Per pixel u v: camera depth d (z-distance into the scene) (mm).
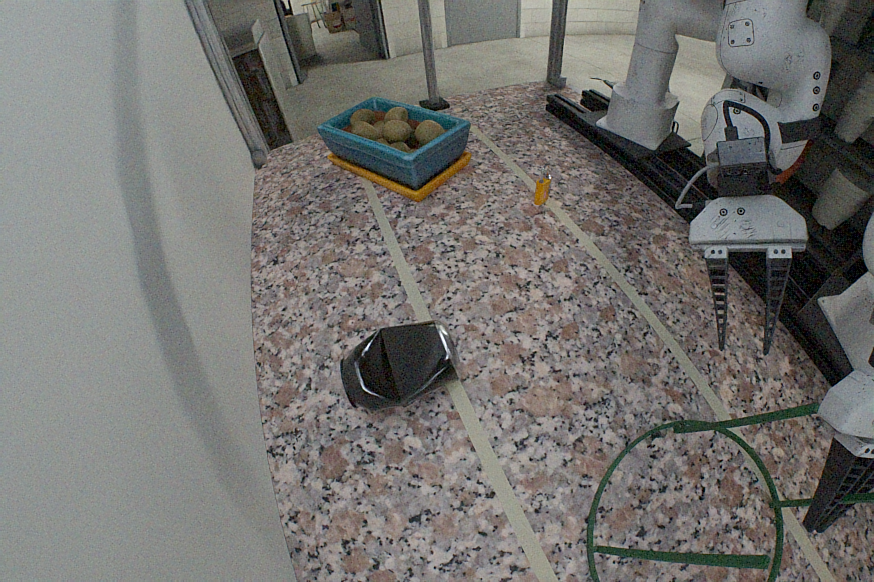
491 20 3537
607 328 382
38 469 80
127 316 182
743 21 197
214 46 469
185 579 128
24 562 58
